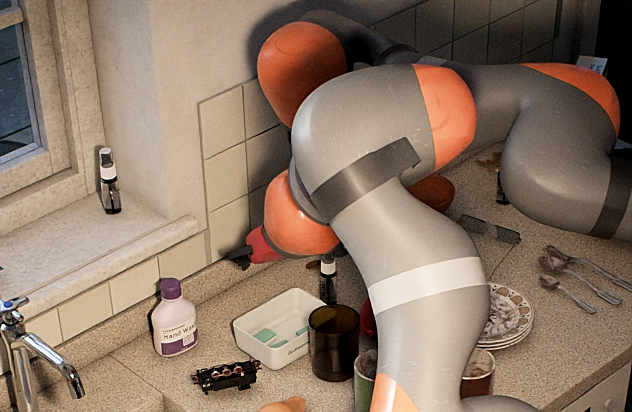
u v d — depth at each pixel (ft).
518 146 6.032
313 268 8.256
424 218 5.191
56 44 7.258
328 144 5.179
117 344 7.714
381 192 5.172
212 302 8.036
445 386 5.102
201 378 7.305
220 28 7.210
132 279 7.596
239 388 7.414
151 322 7.817
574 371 7.426
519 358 7.529
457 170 9.037
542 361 7.501
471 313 5.168
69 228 7.584
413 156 5.201
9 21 7.097
